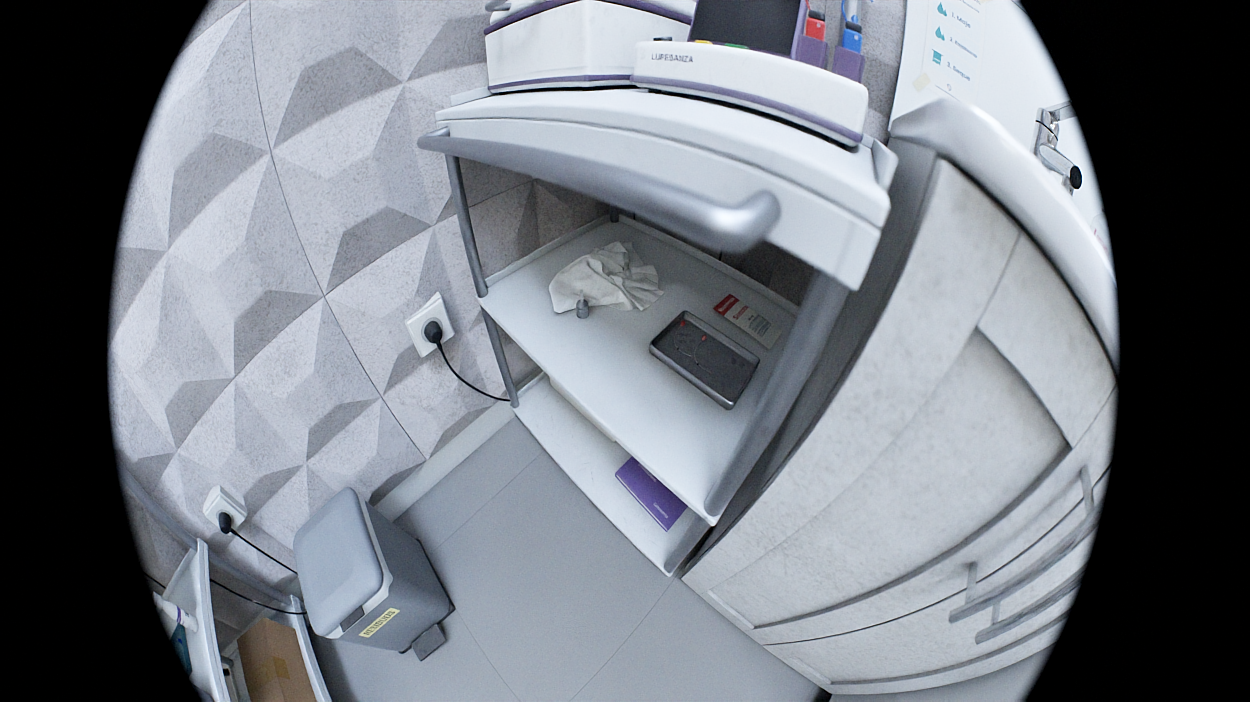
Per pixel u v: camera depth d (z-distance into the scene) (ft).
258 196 0.684
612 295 1.861
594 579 2.211
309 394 1.263
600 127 0.619
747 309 1.827
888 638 0.643
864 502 0.624
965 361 0.317
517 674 1.670
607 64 0.932
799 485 0.760
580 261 1.973
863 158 0.592
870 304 0.543
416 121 1.260
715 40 0.872
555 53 0.927
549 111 0.693
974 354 0.297
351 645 1.466
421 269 1.677
